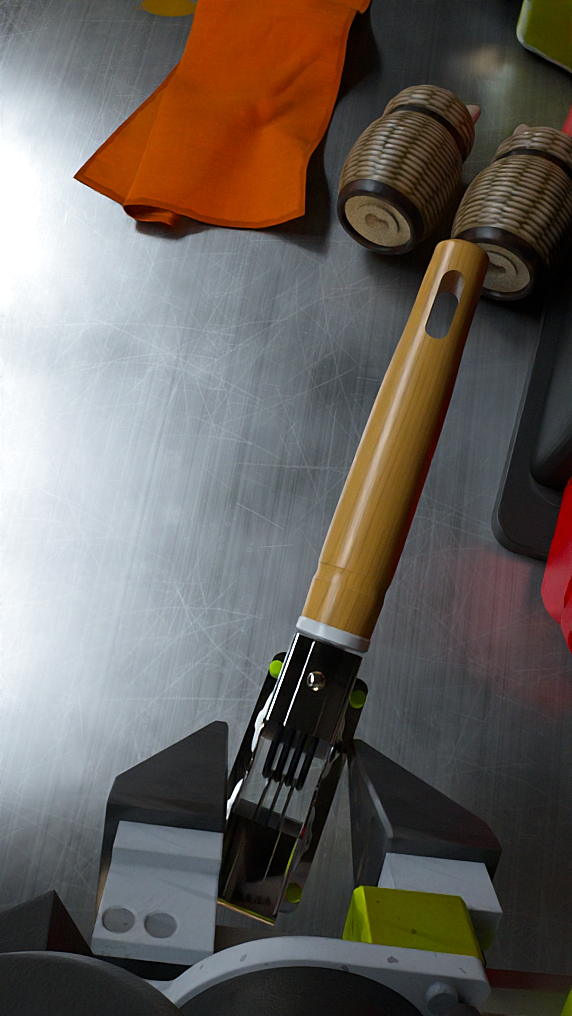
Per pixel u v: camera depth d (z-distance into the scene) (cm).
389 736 37.0
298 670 21.5
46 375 43.5
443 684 37.6
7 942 6.7
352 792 20.9
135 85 49.7
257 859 19.7
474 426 41.6
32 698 38.2
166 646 38.7
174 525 40.6
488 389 42.2
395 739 37.0
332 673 21.4
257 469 41.3
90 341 44.1
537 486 38.9
